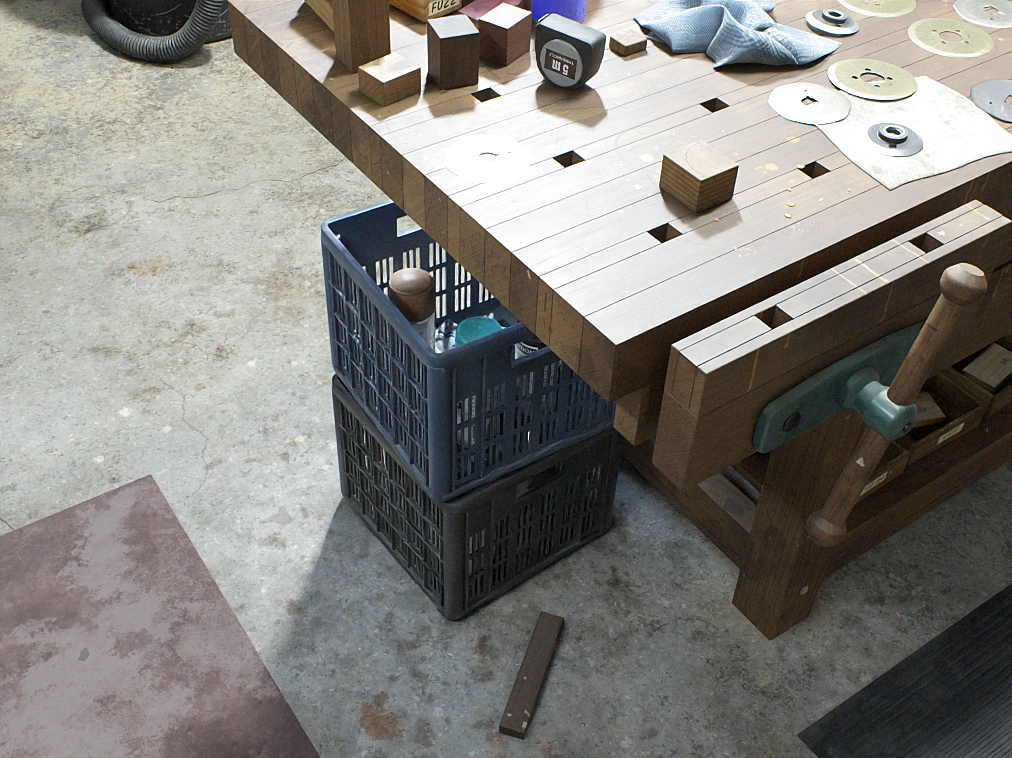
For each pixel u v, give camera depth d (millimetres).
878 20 1474
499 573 1922
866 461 1139
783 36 1373
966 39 1442
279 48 1381
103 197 2658
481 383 1559
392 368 1618
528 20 1359
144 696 1750
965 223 1166
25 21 3238
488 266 1158
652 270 1096
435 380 1500
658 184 1198
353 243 1719
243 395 2217
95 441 2121
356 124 1285
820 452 1580
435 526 1758
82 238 2547
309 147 2831
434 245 1808
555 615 1858
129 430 2143
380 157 1267
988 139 1276
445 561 1763
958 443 1952
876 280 1096
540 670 1785
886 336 1151
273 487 2056
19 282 2434
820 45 1418
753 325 1044
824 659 1837
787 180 1211
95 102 2947
